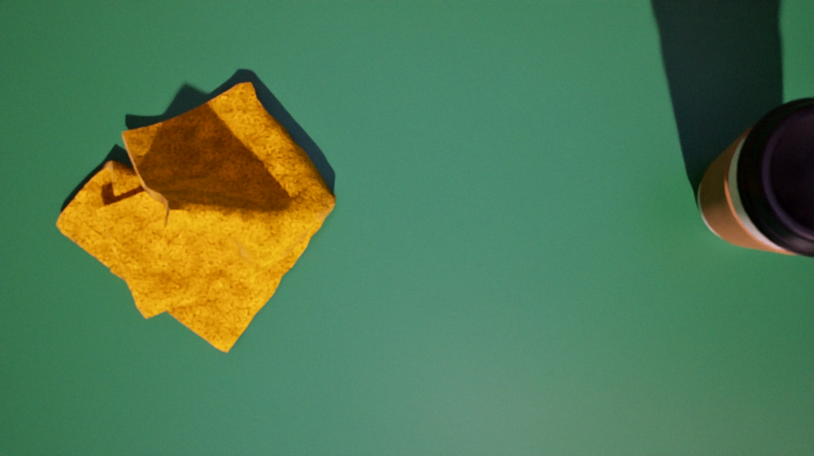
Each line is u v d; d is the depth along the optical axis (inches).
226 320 19.08
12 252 19.46
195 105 19.72
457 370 19.42
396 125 19.75
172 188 18.16
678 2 20.01
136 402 19.29
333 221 19.59
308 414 19.31
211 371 19.35
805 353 19.53
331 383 19.36
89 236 19.22
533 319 19.51
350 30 19.87
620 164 19.75
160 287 18.79
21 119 19.65
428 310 19.49
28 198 19.54
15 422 19.23
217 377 19.34
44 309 19.39
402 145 19.72
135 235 18.87
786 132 15.59
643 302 19.56
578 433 19.36
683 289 19.59
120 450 19.22
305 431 19.29
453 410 19.36
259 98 19.75
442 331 19.47
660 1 20.00
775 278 19.63
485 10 19.94
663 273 19.61
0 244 19.47
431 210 19.64
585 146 19.77
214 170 18.87
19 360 19.31
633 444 19.36
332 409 19.33
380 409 19.34
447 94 19.81
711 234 19.68
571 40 19.92
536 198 19.68
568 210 19.67
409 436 19.31
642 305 19.56
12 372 19.29
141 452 19.22
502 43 19.90
